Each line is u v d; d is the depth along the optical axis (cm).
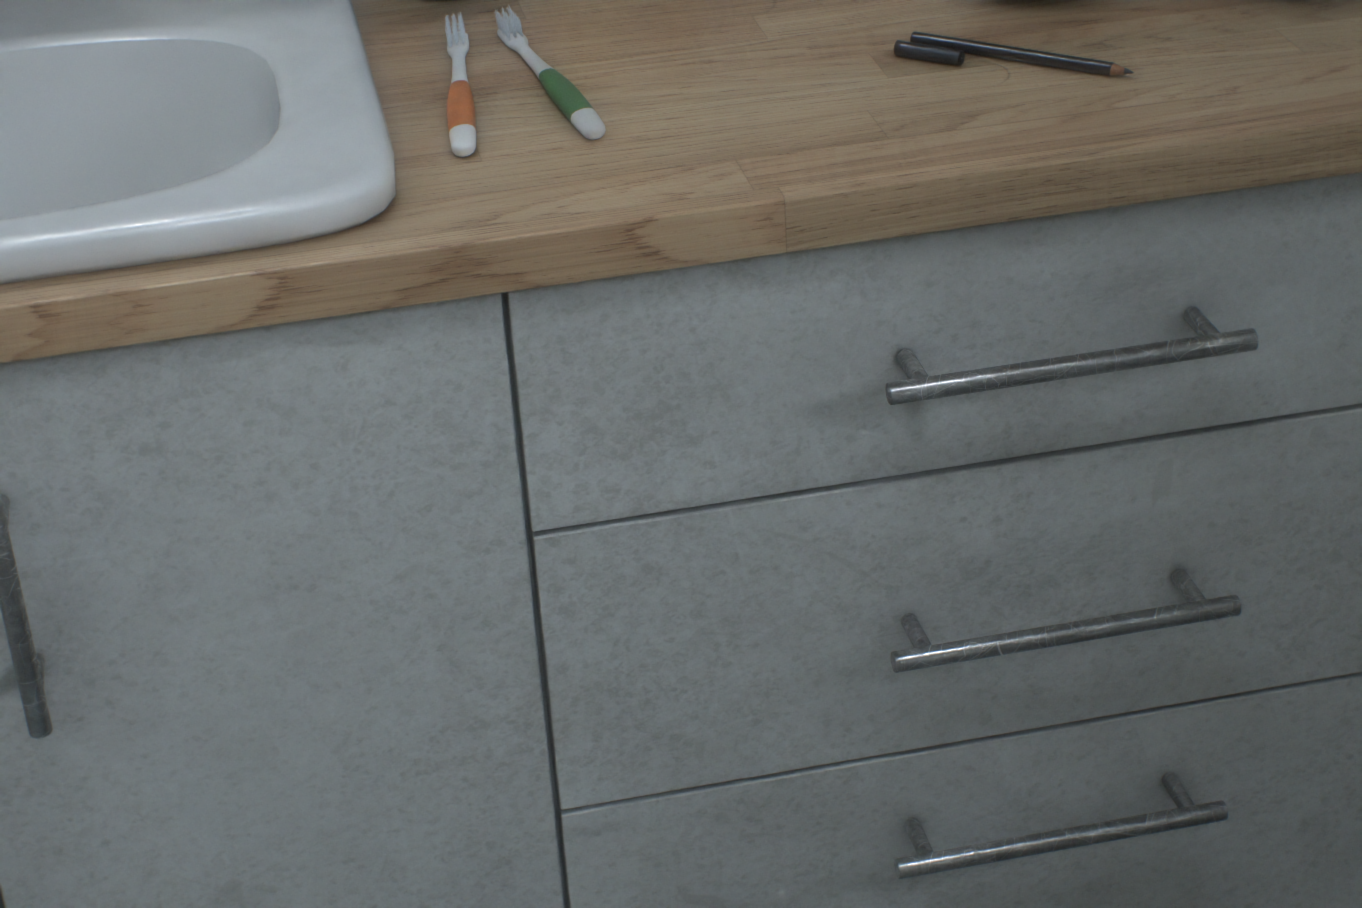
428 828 140.0
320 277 121.2
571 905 144.7
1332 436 139.9
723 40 144.6
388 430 127.5
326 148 127.8
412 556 131.4
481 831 140.9
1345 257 134.4
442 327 125.4
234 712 133.7
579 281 124.2
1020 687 143.8
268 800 136.9
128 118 147.1
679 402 130.2
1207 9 144.5
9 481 124.6
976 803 147.3
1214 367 136.0
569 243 123.1
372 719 135.8
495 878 142.6
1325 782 152.1
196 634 131.0
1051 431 135.8
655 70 141.0
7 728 131.3
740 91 137.4
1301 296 135.0
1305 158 129.3
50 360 121.9
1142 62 137.8
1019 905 151.8
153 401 124.1
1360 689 149.1
